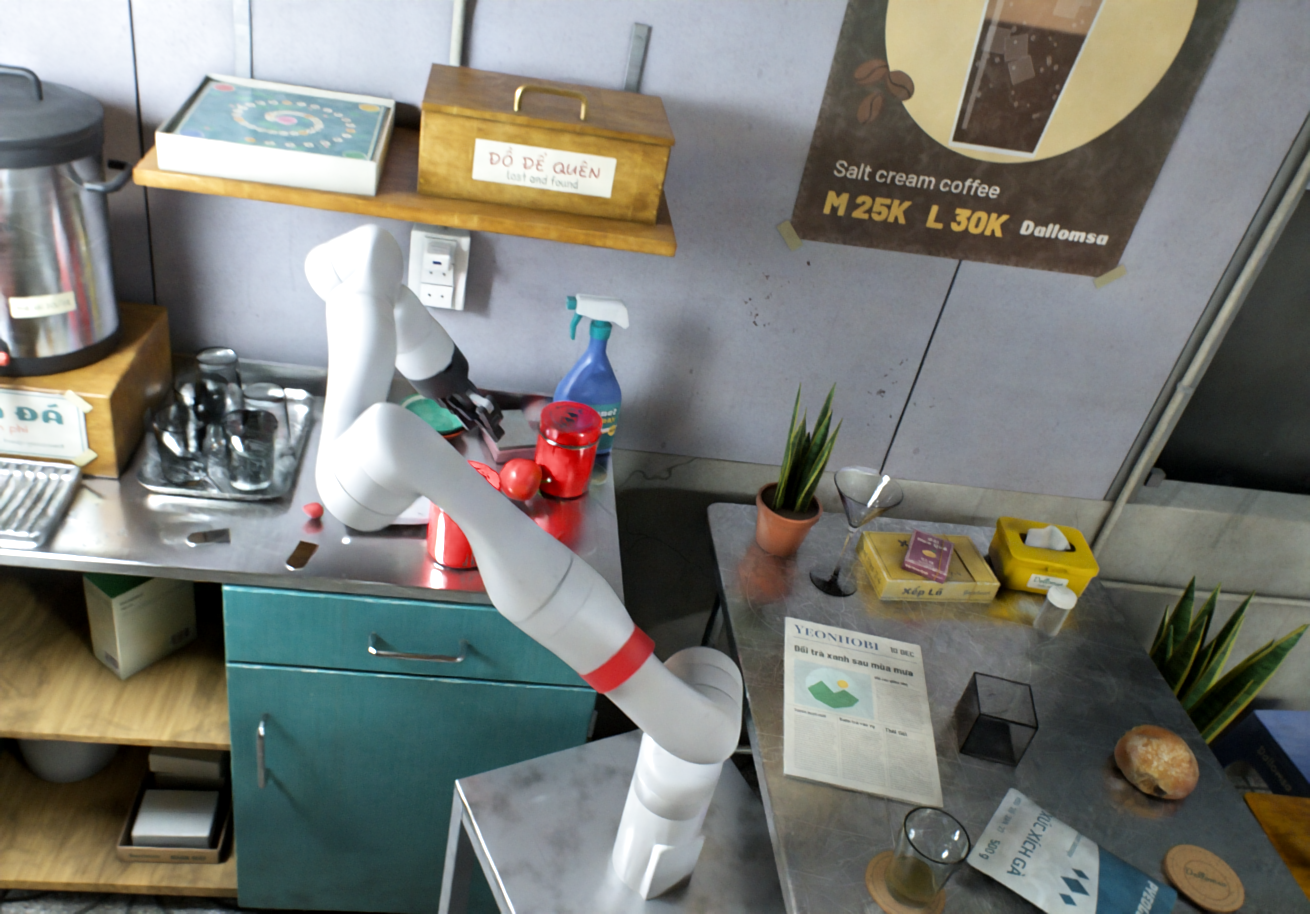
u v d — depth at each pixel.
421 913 1.801
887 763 1.359
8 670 1.611
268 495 1.489
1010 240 1.674
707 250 1.651
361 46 1.445
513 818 1.319
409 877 1.742
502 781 1.361
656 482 1.900
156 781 1.869
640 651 1.057
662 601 2.066
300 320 1.672
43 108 1.283
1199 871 1.301
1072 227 1.667
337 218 1.581
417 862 1.720
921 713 1.444
